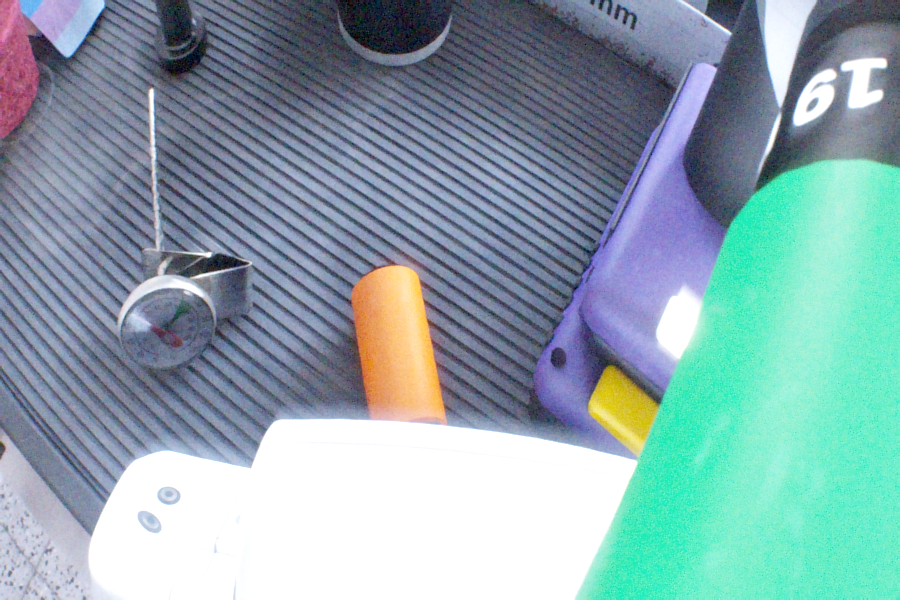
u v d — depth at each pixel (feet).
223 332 0.951
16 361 0.902
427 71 1.166
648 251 0.720
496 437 0.300
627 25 1.154
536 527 0.262
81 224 1.005
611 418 0.735
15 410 0.855
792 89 0.185
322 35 1.188
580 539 0.263
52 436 0.866
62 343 0.925
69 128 1.082
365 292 0.886
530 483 0.272
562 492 0.271
